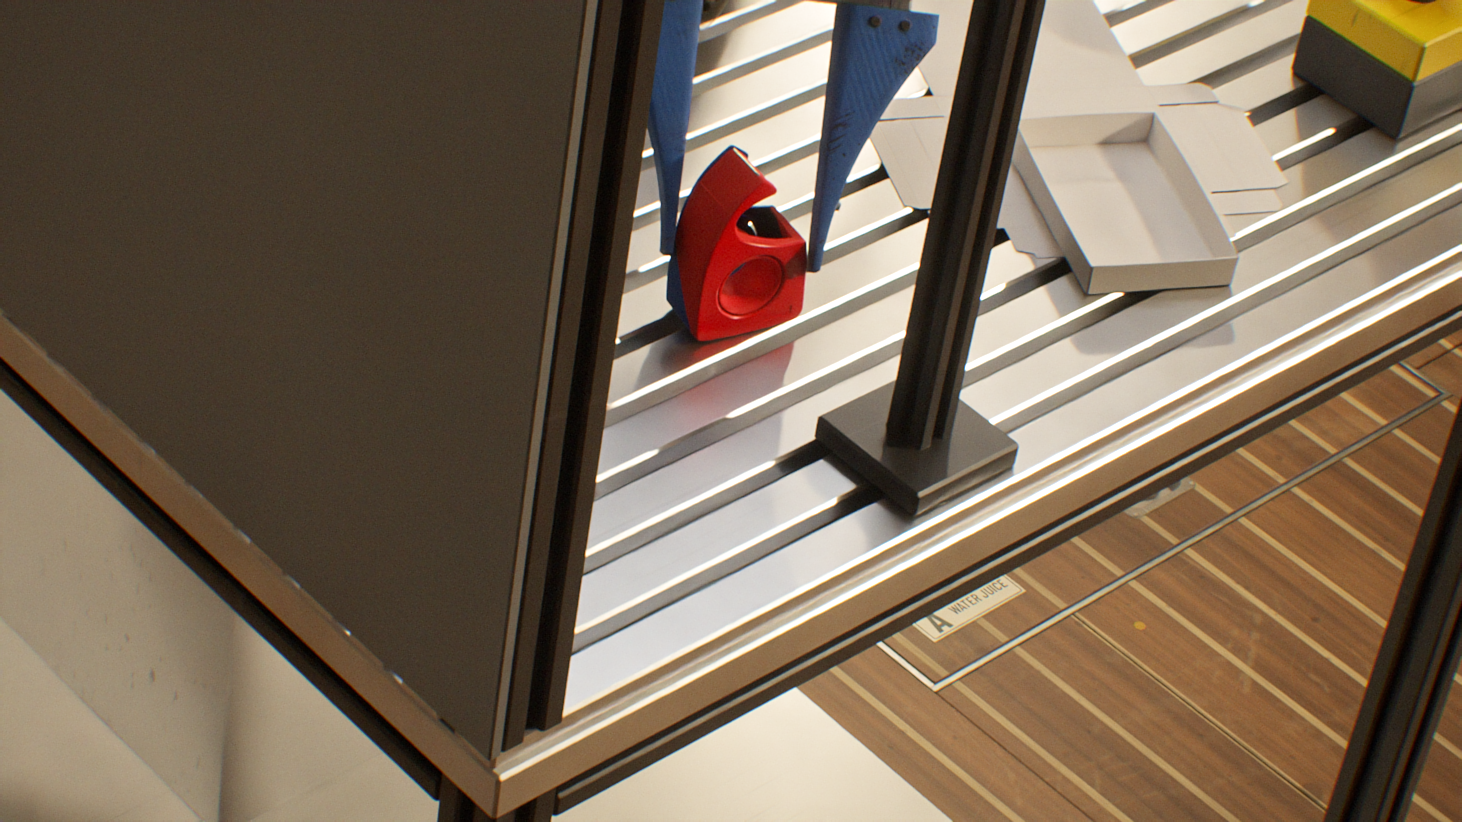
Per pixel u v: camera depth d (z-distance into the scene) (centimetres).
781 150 167.6
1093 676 277.8
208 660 215.4
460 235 124.4
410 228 126.6
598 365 126.0
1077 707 275.0
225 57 131.7
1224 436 164.5
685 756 233.0
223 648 213.5
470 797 138.3
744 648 143.6
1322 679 280.9
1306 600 287.8
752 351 156.9
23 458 224.1
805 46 175.5
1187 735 274.2
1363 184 172.8
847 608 147.2
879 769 234.3
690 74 153.6
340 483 136.1
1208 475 298.2
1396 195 171.2
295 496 138.9
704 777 231.7
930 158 168.5
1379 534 295.2
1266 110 176.0
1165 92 175.3
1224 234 164.3
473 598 132.0
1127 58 177.1
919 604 153.4
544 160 119.3
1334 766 273.7
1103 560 288.4
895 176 167.1
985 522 151.3
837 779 233.1
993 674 276.5
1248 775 271.7
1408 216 170.5
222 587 149.2
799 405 153.6
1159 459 158.7
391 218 127.3
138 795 224.2
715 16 175.4
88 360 147.5
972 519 151.3
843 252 163.6
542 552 130.0
